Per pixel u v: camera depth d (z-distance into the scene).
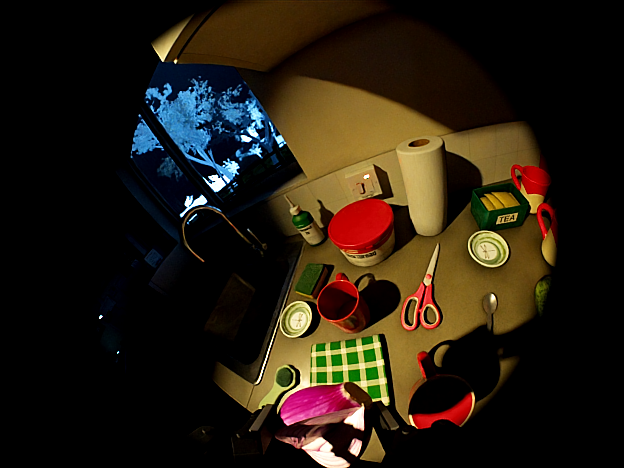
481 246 0.232
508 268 0.171
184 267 0.901
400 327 0.245
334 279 0.413
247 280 0.787
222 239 0.875
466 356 0.141
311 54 0.236
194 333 0.532
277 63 0.250
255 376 0.295
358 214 0.397
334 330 0.310
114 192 0.902
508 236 0.201
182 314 0.723
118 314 1.784
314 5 0.091
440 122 0.269
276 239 0.742
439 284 0.255
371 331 0.270
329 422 0.058
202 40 0.081
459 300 0.210
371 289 0.337
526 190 0.164
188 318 0.659
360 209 0.407
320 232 0.527
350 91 0.286
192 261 0.962
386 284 0.325
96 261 1.607
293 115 0.356
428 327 0.209
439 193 0.260
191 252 0.423
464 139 0.266
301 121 0.364
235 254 0.882
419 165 0.239
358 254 0.354
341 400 0.064
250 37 0.123
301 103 0.330
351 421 0.056
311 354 0.281
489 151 0.250
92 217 1.157
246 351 0.548
